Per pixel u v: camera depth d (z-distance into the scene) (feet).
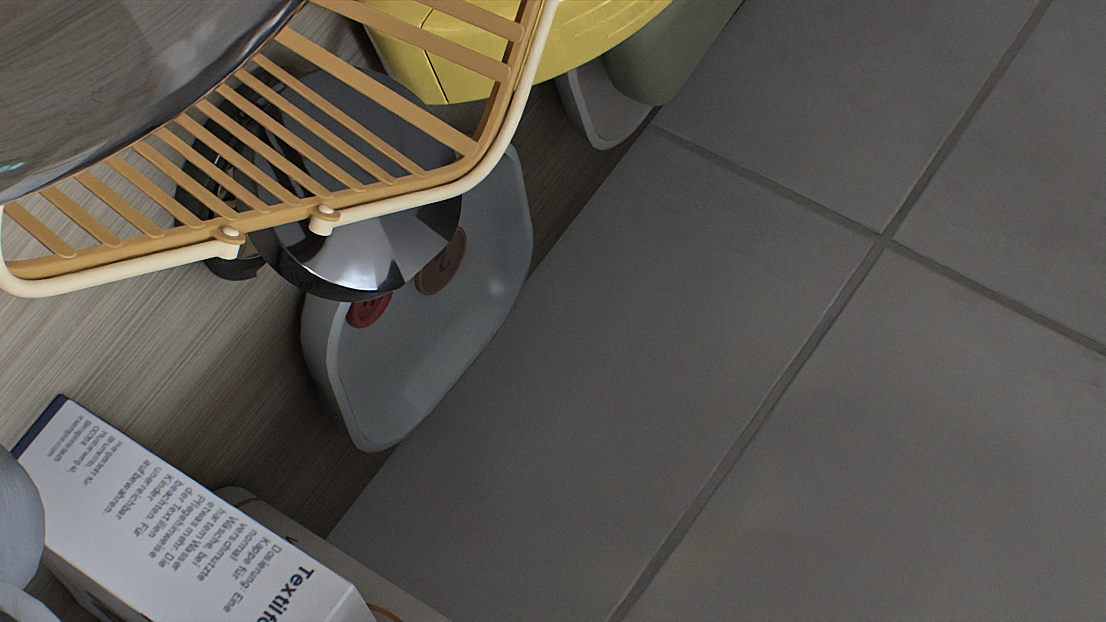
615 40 1.771
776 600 2.085
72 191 1.543
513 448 2.226
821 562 2.098
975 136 2.332
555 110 2.177
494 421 2.247
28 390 1.613
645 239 2.334
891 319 2.229
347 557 1.889
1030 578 2.049
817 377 2.208
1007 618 2.032
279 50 1.690
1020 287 2.222
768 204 2.331
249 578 1.533
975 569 2.065
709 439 2.192
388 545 2.191
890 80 2.391
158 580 1.544
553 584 2.136
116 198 1.238
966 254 2.254
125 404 1.743
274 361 1.925
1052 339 2.183
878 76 2.397
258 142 1.395
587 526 2.164
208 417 1.870
